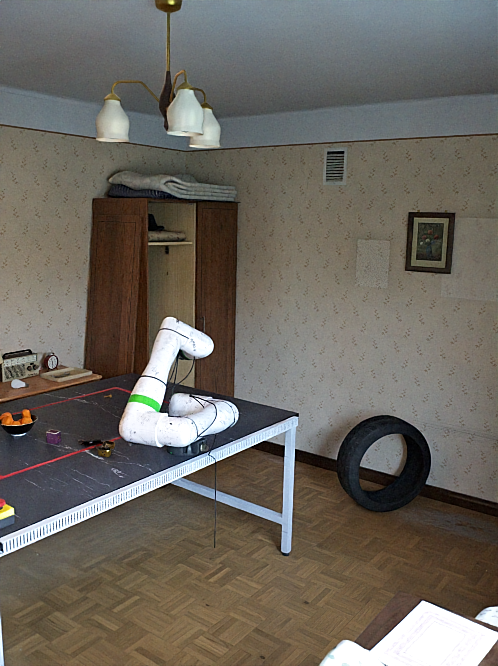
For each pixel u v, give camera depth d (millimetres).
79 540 3541
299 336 4674
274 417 3233
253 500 4114
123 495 2324
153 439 2245
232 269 4847
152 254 4750
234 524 3781
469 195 3807
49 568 3246
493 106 3656
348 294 4387
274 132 4576
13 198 3893
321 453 4689
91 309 4394
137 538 3584
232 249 4816
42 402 3390
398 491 4134
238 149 4786
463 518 3913
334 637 2757
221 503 4059
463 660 1533
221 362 4877
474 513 3985
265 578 3211
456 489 4095
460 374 3983
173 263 4633
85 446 2757
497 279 3773
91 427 3009
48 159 4062
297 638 2745
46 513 2123
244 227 4846
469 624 1676
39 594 3016
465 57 2872
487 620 1955
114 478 2427
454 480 4095
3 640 2672
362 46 2750
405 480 4162
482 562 3399
